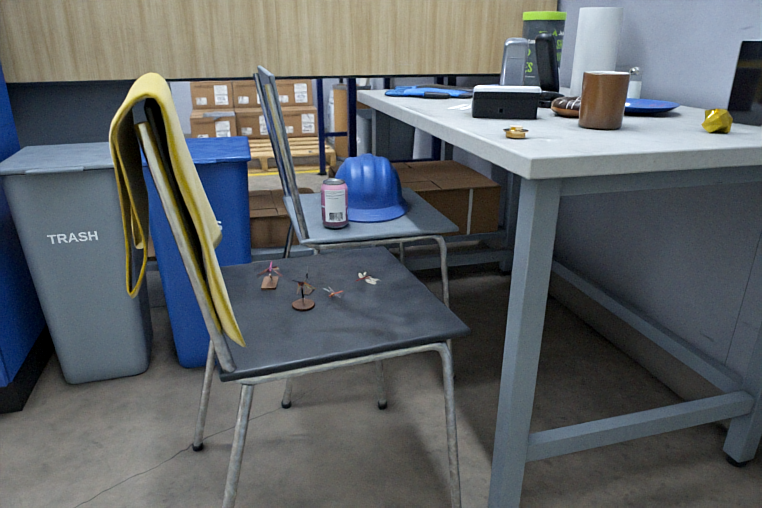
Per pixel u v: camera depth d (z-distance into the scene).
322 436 1.312
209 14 1.553
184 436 1.309
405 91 1.484
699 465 1.220
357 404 1.428
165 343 1.708
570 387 1.498
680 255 1.419
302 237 1.282
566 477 1.189
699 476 1.189
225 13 1.563
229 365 0.768
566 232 1.911
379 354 0.854
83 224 1.339
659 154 0.794
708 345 1.357
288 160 1.201
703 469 1.208
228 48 1.598
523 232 0.852
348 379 1.533
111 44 1.516
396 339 0.858
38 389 1.478
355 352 0.829
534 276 0.863
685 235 1.396
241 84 4.510
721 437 1.306
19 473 1.189
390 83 3.772
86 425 1.342
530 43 1.353
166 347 1.686
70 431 1.321
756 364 1.131
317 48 1.664
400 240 1.348
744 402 1.136
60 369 1.569
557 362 1.615
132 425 1.344
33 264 1.343
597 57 1.446
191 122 4.040
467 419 1.372
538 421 1.365
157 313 1.894
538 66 1.260
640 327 1.476
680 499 1.129
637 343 1.603
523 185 0.838
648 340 1.557
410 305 0.968
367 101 1.565
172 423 1.353
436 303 0.975
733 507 1.107
